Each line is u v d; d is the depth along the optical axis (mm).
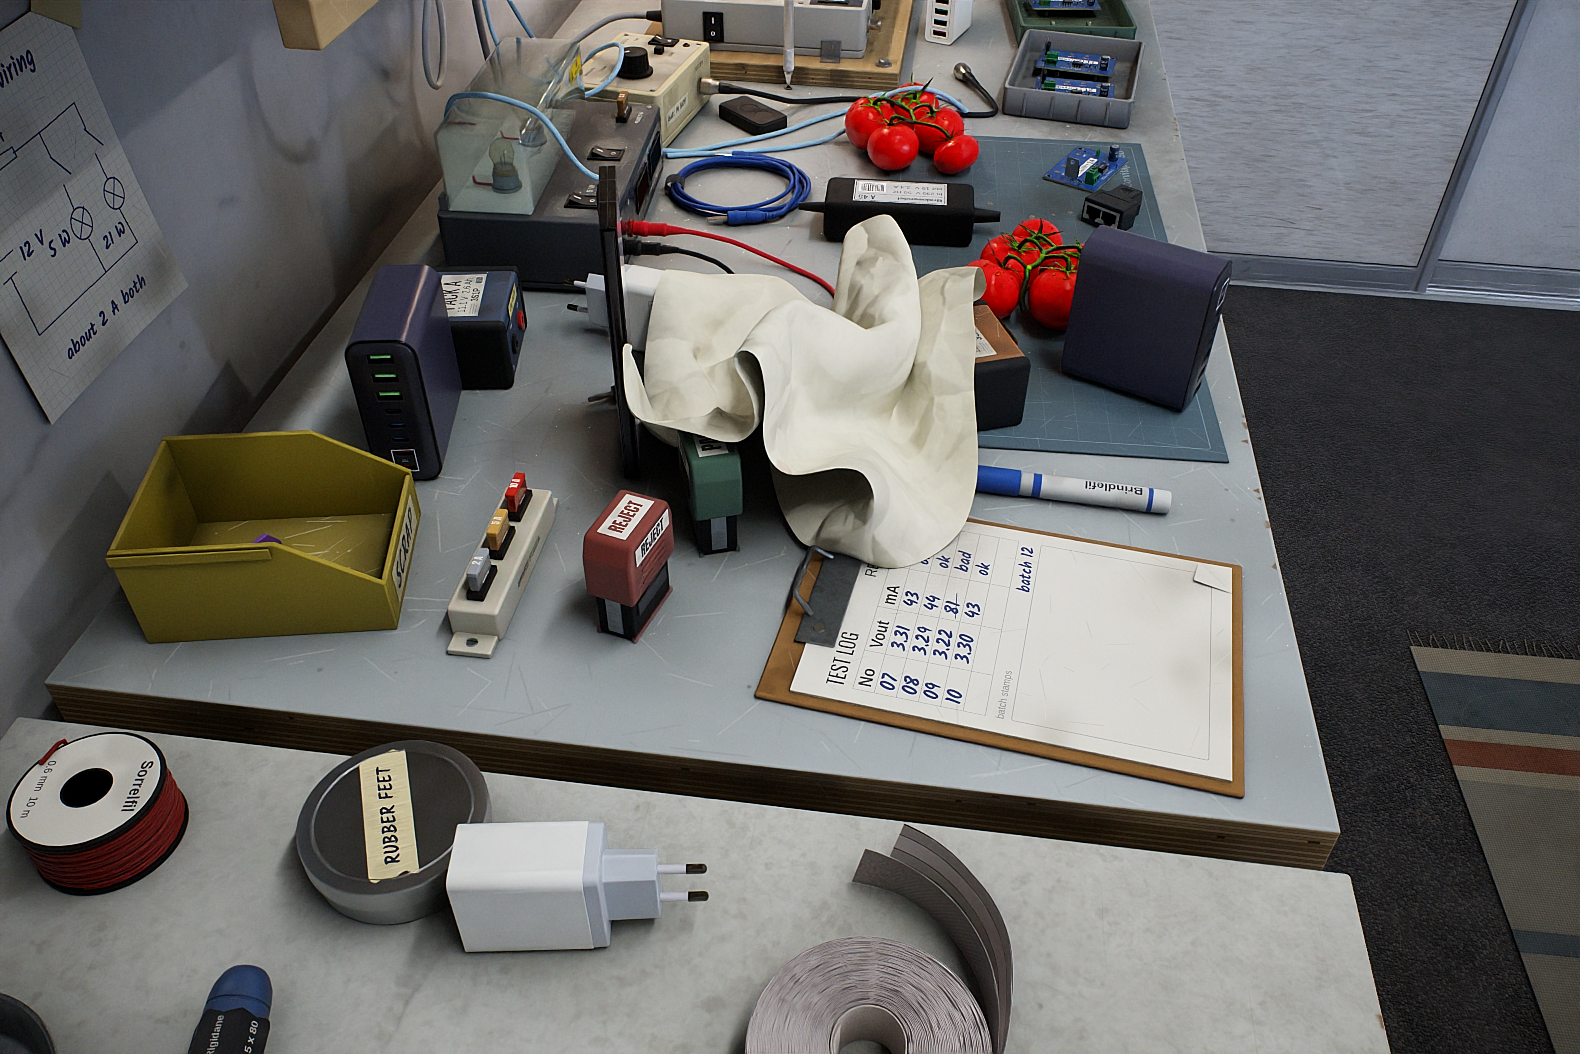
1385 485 2121
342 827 503
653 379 756
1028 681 596
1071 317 764
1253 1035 469
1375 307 2560
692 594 644
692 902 509
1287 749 572
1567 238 2521
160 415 698
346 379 787
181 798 536
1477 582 1942
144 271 662
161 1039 463
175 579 588
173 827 523
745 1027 469
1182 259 720
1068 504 702
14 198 570
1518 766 1666
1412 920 1494
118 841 497
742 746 570
